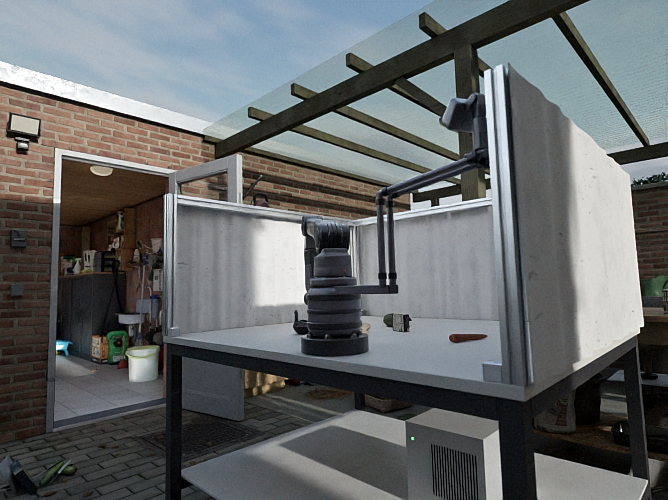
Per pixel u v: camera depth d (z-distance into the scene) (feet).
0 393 9.488
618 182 5.099
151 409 11.805
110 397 13.295
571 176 3.583
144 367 15.495
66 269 25.022
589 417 7.753
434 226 7.850
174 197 6.129
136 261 19.896
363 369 3.406
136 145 12.144
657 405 7.069
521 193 2.678
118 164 11.735
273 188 15.700
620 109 12.082
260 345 4.697
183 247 6.358
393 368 3.207
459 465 4.509
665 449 6.311
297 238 8.045
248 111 11.899
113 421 10.828
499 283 2.667
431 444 4.753
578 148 3.848
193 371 11.570
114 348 19.275
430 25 8.030
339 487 5.321
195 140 13.512
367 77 9.431
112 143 11.678
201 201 6.460
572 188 3.574
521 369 2.550
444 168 3.198
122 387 14.640
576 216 3.569
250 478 5.642
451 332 5.434
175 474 5.756
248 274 7.120
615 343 4.441
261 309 7.292
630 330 4.953
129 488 7.124
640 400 5.389
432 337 4.982
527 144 2.859
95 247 25.566
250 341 5.076
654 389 7.079
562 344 2.936
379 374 3.292
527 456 2.570
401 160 17.164
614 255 4.487
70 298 23.203
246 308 7.031
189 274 6.381
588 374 3.707
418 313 8.016
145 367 15.512
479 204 7.076
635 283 5.470
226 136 14.179
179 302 6.254
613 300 4.396
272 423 10.326
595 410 7.792
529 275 2.665
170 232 6.043
